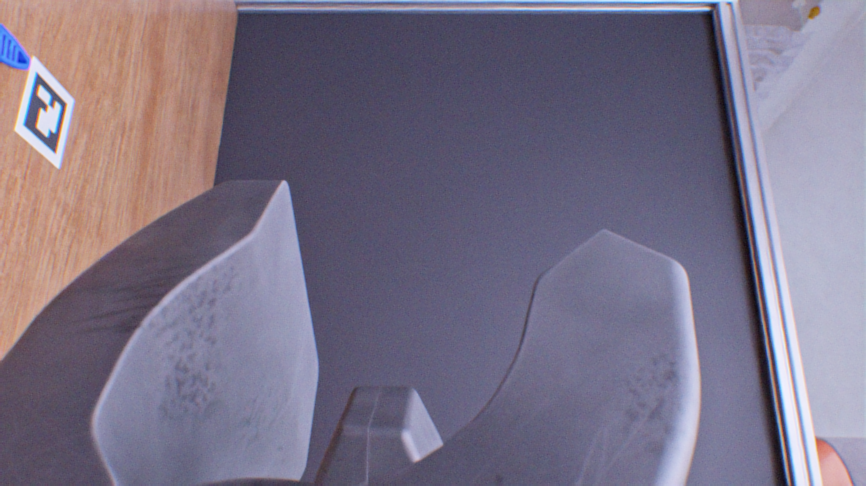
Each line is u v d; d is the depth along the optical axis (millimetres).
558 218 962
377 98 1037
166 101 825
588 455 84
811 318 2088
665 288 116
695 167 986
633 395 92
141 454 102
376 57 1064
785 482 829
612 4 1064
